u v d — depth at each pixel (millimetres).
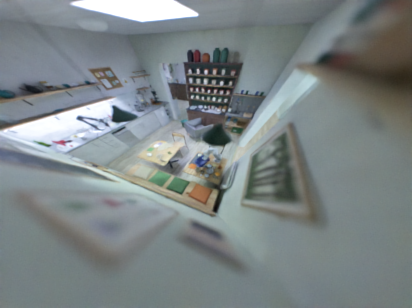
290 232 345
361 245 201
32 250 149
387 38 161
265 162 745
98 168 1412
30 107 1481
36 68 1395
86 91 1912
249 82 2094
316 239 271
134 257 202
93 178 740
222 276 241
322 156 363
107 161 2449
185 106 5142
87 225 236
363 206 221
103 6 899
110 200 441
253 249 470
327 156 346
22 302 101
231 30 1557
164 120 3552
